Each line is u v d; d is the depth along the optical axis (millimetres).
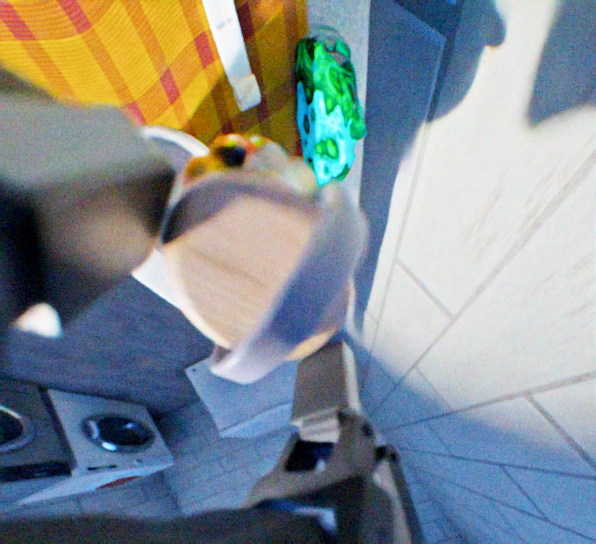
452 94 198
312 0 151
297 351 67
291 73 175
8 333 879
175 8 137
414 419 863
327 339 64
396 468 59
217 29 147
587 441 294
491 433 472
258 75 171
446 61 189
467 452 635
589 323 214
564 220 186
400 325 518
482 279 280
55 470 1015
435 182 257
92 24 133
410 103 229
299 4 150
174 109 172
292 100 188
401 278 411
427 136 236
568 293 214
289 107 191
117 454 1346
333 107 166
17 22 125
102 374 1301
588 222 176
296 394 66
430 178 259
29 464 953
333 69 153
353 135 166
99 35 136
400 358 630
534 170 184
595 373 238
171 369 1501
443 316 379
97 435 1250
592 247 182
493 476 586
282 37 159
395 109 245
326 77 157
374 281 497
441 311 378
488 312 300
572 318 224
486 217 234
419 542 53
